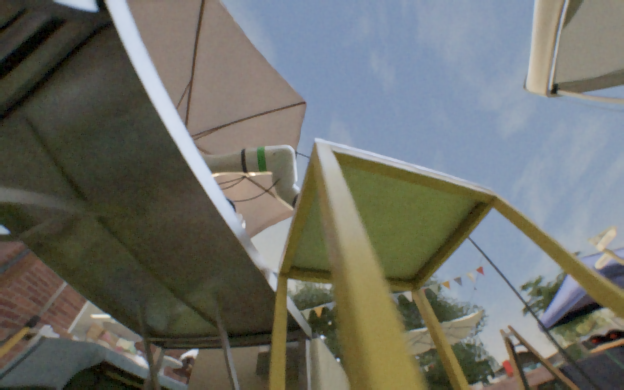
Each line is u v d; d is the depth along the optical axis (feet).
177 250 1.461
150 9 3.463
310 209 1.335
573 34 4.260
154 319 2.153
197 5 3.557
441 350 1.337
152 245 1.428
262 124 5.327
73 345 1.962
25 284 5.263
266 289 1.770
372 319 0.302
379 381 0.226
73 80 0.774
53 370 1.650
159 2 3.386
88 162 1.030
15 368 1.729
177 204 1.226
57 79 0.754
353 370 0.271
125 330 2.657
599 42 4.185
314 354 2.501
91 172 1.068
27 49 0.606
